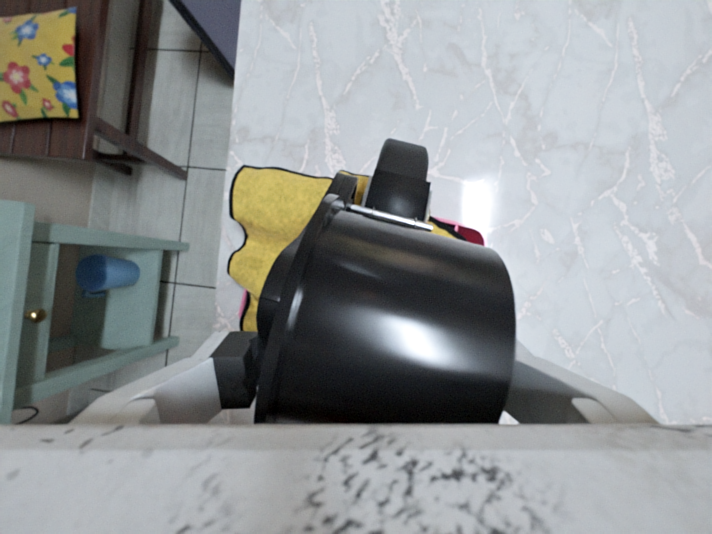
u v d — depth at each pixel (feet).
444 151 1.130
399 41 1.152
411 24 1.149
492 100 1.118
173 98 4.201
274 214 0.942
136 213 4.222
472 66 1.126
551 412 0.241
